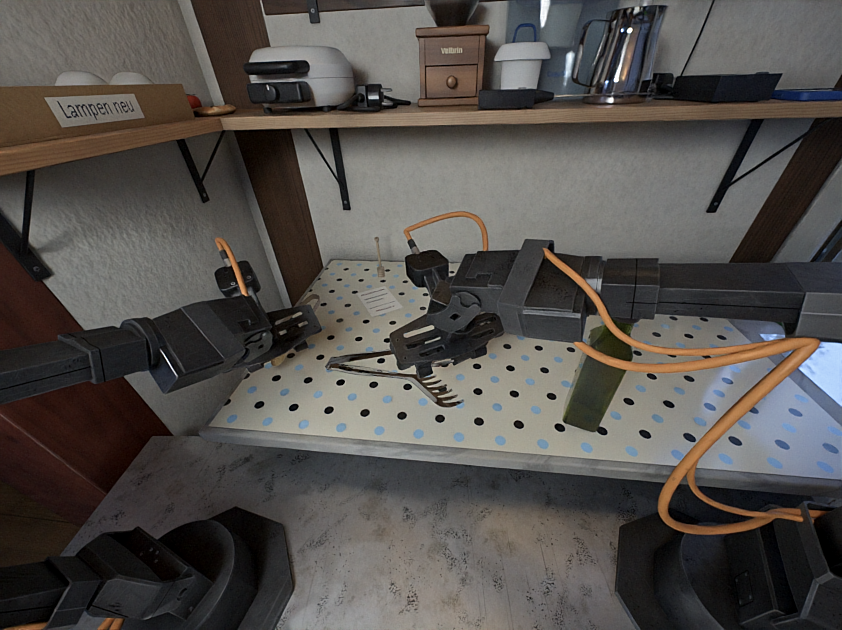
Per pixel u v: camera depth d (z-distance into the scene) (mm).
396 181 809
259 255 946
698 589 338
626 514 472
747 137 672
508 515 476
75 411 501
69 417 493
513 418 491
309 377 572
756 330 642
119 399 566
